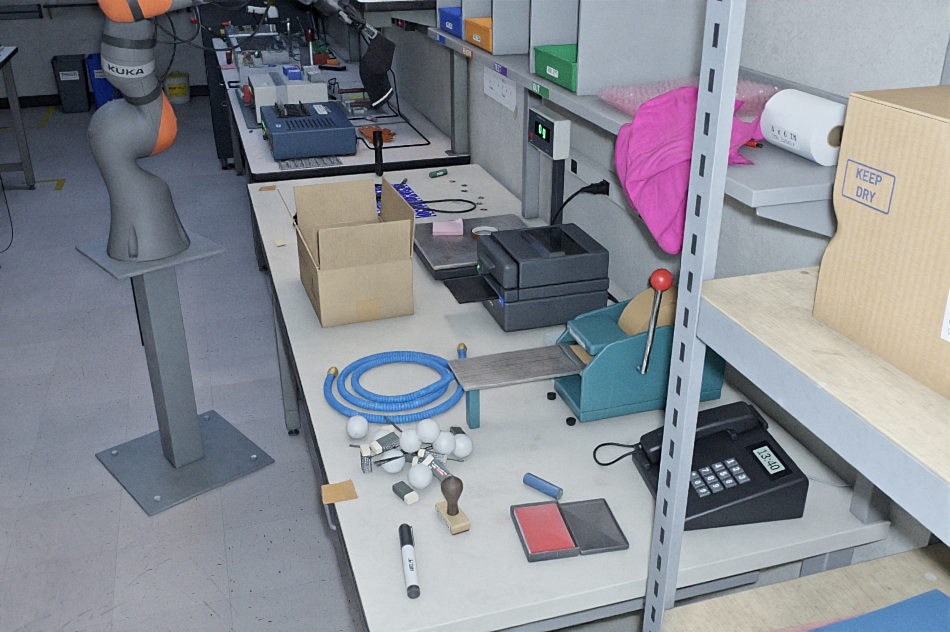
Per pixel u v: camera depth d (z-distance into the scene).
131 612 2.369
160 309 2.730
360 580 1.179
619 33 1.439
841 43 1.280
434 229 2.254
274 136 3.005
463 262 2.080
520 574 1.188
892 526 1.306
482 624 1.128
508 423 1.530
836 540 1.265
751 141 1.158
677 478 0.935
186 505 2.790
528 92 2.351
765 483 1.270
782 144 1.123
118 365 3.631
